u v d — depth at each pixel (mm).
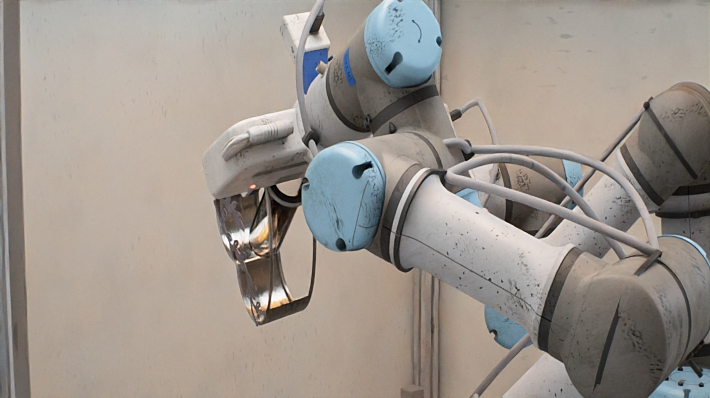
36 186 1478
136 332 1580
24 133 1459
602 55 1605
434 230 812
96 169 1527
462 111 1247
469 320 1844
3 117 560
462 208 816
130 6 1536
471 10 1796
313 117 1015
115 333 1563
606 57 1601
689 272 816
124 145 1547
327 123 1003
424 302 1876
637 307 733
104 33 1516
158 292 1596
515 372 1771
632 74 1567
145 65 1557
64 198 1505
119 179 1547
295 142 1033
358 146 833
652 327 730
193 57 1609
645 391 738
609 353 739
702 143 1076
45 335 1502
